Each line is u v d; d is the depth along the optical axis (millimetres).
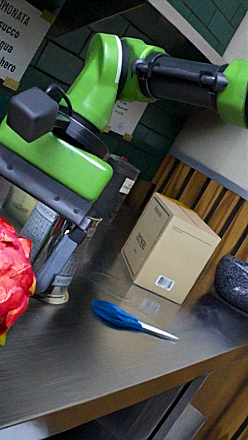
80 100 404
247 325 1032
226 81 338
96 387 513
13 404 417
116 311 717
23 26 939
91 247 973
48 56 1031
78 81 410
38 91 322
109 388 524
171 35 1037
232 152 1483
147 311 805
